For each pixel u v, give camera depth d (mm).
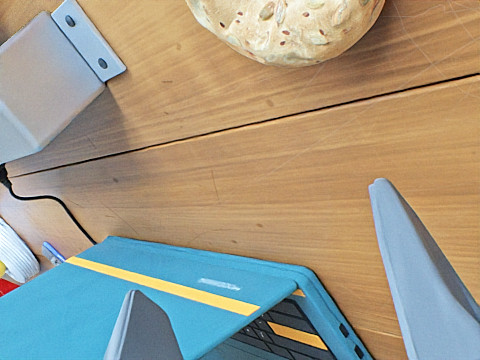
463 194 260
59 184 686
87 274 587
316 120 293
